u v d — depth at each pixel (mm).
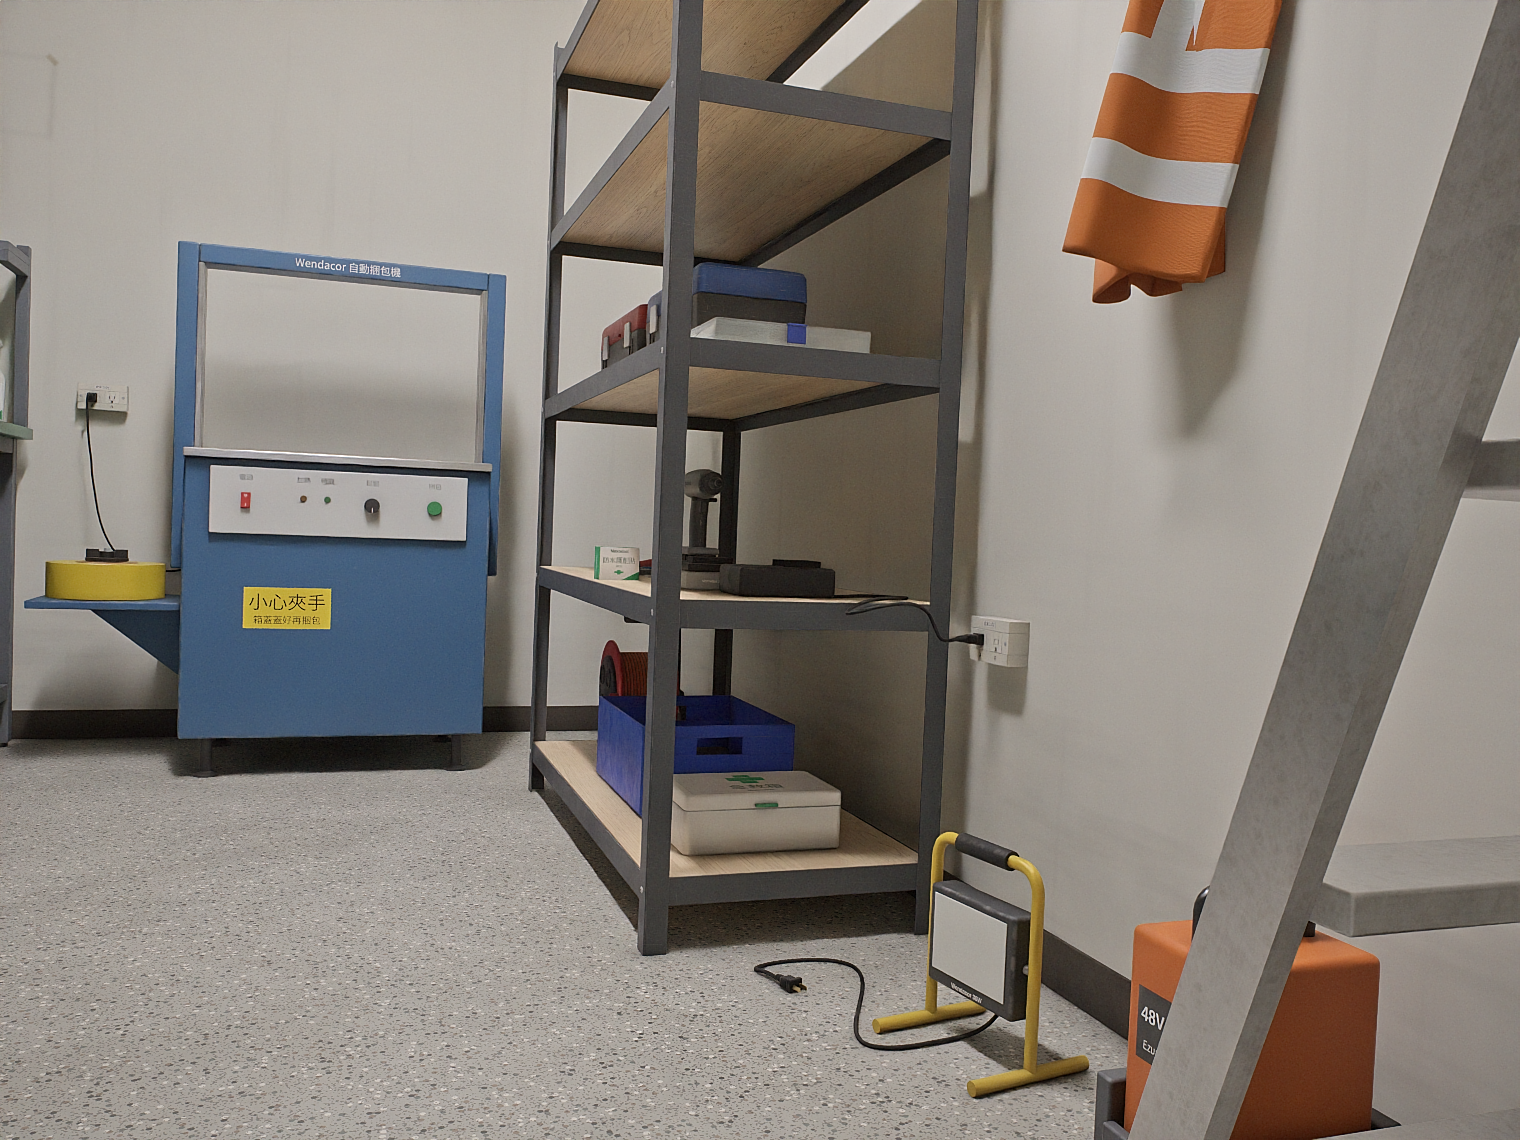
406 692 3112
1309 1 1386
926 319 2274
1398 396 614
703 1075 1483
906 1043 1600
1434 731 1202
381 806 2775
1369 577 628
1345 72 1333
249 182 3504
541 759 2854
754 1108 1404
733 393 2522
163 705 3494
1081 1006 1738
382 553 3077
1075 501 1798
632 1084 1451
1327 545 656
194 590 2940
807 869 1969
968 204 2004
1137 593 1653
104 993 1655
